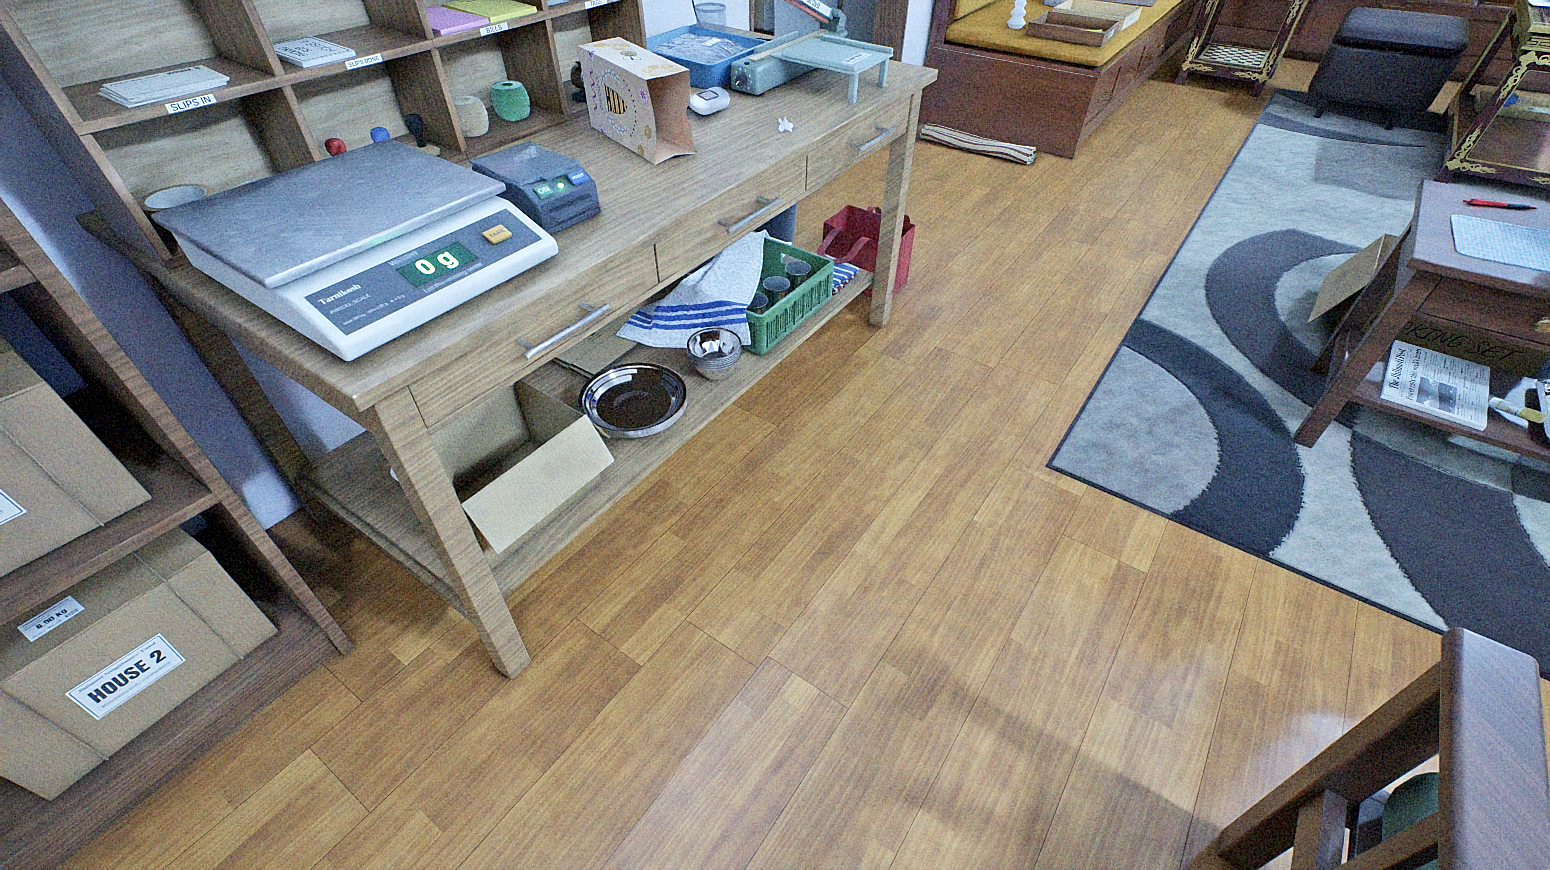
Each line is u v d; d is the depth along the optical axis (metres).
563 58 1.641
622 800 1.235
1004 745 1.310
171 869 1.162
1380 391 1.807
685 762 1.283
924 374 2.117
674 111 1.388
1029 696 1.380
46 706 1.083
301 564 1.596
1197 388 2.064
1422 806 0.858
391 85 1.361
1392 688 1.404
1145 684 1.401
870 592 1.550
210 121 1.161
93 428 1.200
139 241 1.058
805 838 1.194
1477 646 0.789
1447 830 0.662
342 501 1.508
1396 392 1.786
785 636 1.470
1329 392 1.781
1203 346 2.216
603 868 1.160
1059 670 1.421
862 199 2.983
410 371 0.900
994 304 2.399
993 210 2.915
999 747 1.308
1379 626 1.504
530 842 1.188
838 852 1.179
